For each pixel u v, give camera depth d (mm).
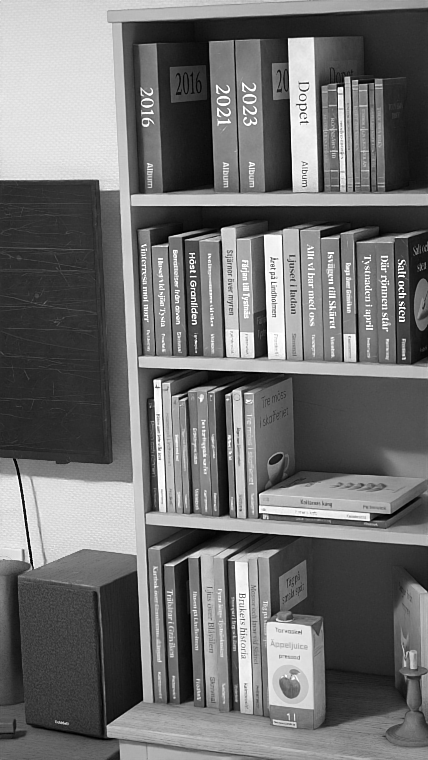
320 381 3627
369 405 3593
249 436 3410
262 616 3435
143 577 3524
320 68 3272
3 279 3819
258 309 3385
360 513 3335
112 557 3752
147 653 3548
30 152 3834
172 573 3508
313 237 3290
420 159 3470
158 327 3441
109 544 3912
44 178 3831
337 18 3491
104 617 3569
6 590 3771
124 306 3803
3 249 3807
